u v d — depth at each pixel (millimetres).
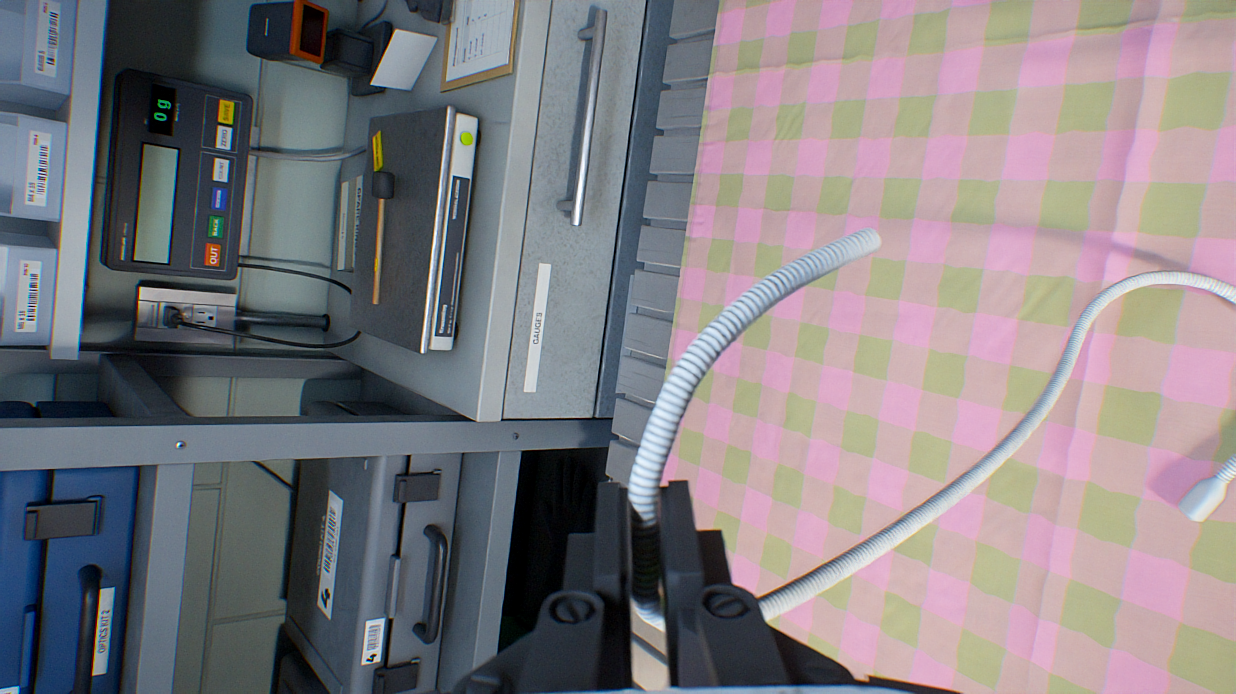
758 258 731
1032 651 528
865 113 652
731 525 738
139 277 1098
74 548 770
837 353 659
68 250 875
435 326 882
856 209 653
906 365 611
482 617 961
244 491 1216
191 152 1041
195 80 1107
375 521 951
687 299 800
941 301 592
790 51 716
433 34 1004
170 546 748
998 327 558
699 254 790
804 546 674
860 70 658
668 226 847
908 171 619
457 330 909
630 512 196
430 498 977
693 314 792
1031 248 544
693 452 781
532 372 905
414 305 889
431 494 977
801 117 702
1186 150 478
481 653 967
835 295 664
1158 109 489
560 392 932
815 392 674
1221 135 465
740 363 741
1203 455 463
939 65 604
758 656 146
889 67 637
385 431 853
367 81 1125
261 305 1196
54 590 766
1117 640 492
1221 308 461
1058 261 530
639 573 199
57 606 769
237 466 1206
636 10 924
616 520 184
